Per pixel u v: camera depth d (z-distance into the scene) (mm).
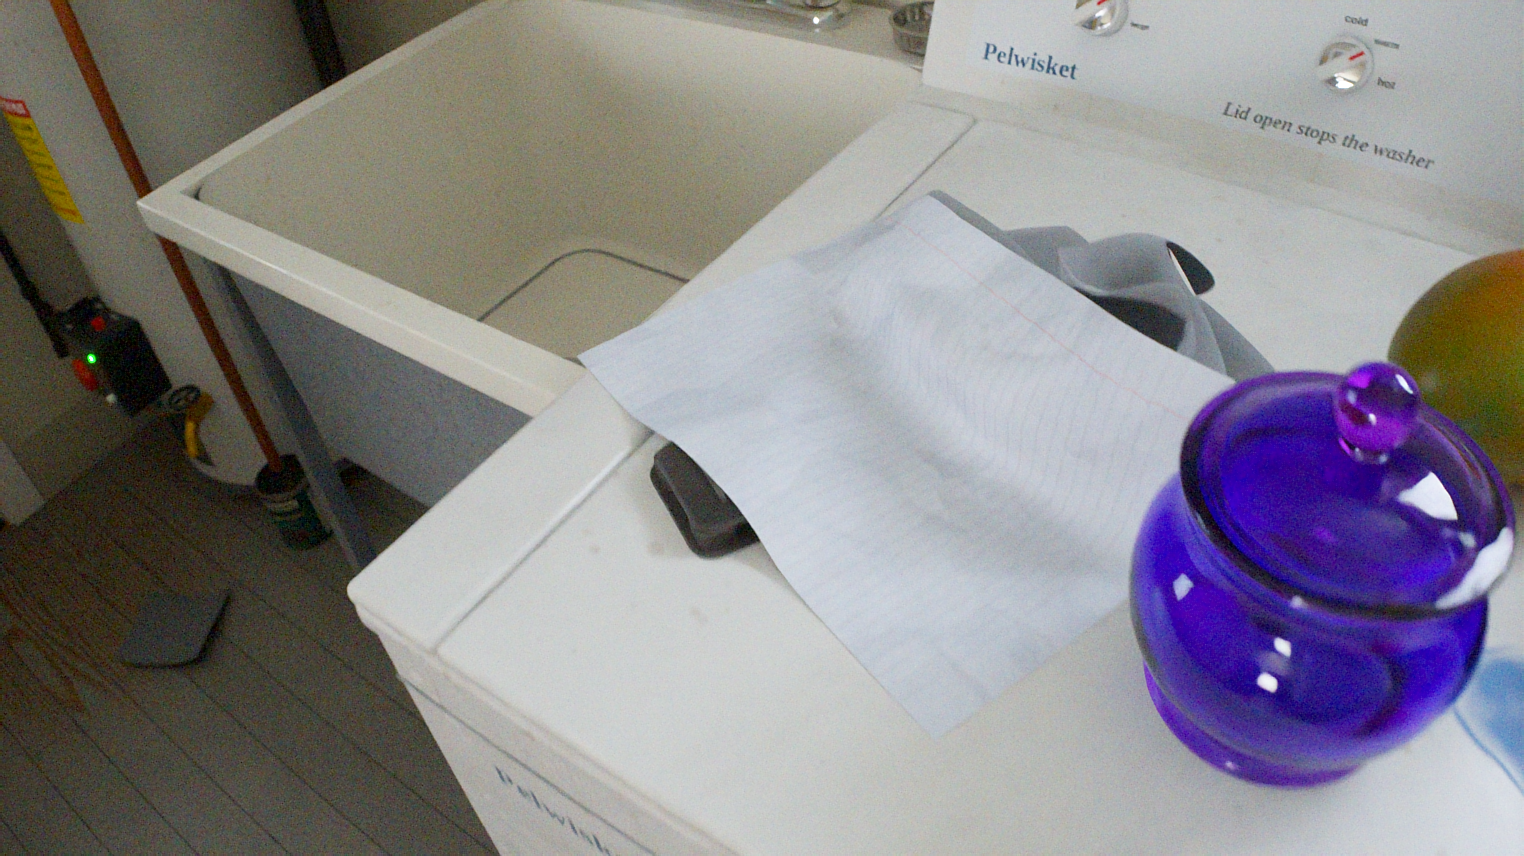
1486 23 565
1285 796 365
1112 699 405
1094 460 450
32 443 1889
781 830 382
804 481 485
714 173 1172
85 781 1488
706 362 577
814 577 462
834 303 597
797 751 405
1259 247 602
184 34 1341
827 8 1008
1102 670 415
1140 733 392
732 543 481
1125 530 451
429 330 731
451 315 741
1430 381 416
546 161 1287
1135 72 697
